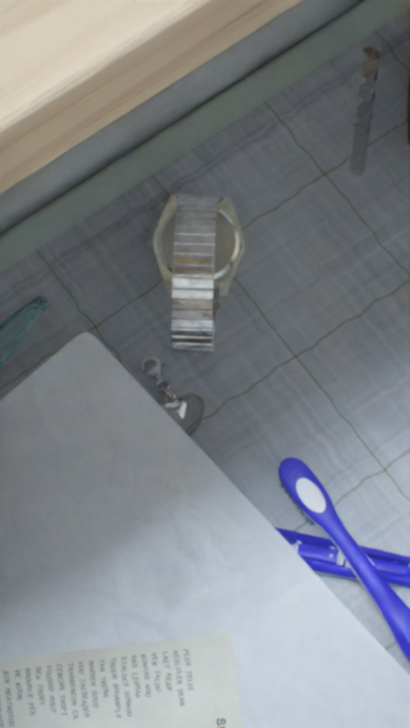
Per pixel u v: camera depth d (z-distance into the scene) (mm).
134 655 786
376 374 830
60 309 841
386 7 891
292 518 809
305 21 881
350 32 887
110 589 789
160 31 296
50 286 845
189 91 865
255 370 831
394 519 808
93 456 790
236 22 309
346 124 870
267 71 881
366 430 821
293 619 787
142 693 782
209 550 790
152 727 778
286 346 834
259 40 868
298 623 787
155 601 789
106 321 839
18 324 839
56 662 786
